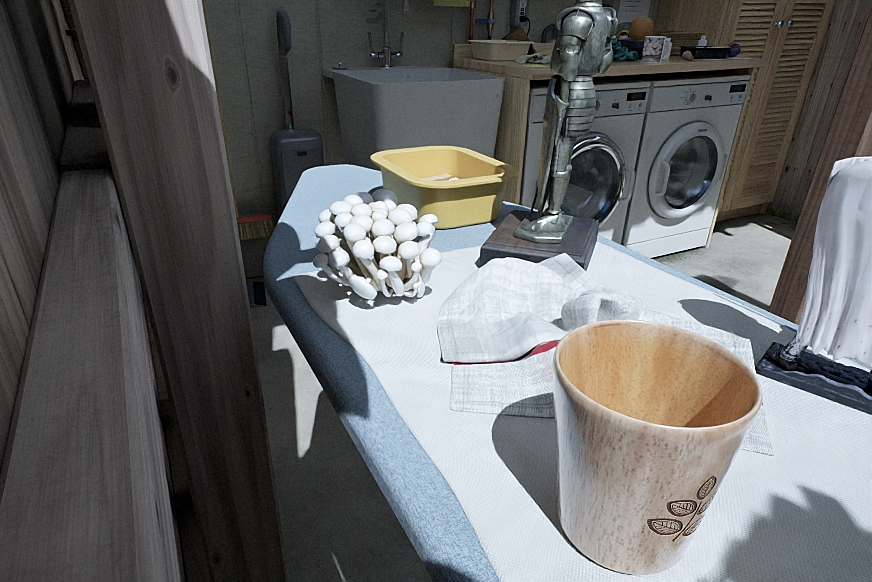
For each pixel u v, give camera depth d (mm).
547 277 494
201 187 490
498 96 2153
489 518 287
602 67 530
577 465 242
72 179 453
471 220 671
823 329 369
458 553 270
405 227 468
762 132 3184
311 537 1334
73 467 175
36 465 176
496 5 2616
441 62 2603
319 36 2316
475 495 300
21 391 210
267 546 695
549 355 383
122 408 200
